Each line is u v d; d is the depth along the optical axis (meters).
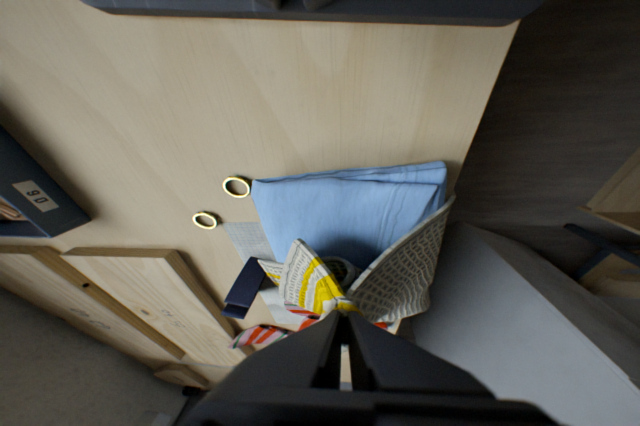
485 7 0.088
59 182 0.182
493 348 0.635
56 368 0.403
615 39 0.602
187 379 0.564
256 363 0.051
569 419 0.448
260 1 0.090
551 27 0.597
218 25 0.106
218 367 0.521
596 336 0.504
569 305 0.603
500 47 0.102
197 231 0.207
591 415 0.427
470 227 0.969
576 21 0.586
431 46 0.104
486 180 0.909
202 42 0.111
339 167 0.150
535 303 0.599
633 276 0.902
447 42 0.103
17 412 0.355
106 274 0.243
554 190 0.911
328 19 0.099
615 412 0.405
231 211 0.186
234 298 0.194
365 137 0.135
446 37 0.102
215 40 0.110
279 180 0.138
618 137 0.760
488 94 0.115
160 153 0.155
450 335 0.776
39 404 0.381
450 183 0.151
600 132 0.755
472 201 0.981
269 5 0.091
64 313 0.333
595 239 0.893
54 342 0.399
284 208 0.138
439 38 0.102
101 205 0.195
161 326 0.333
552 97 0.701
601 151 0.795
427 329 0.878
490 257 0.789
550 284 0.693
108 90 0.130
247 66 0.116
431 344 0.827
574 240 1.076
